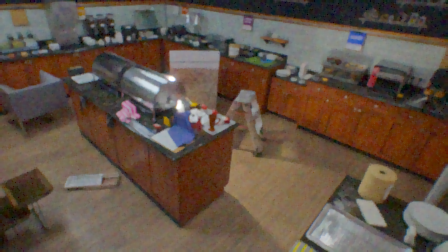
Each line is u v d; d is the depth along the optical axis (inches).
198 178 92.91
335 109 143.61
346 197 65.83
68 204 104.16
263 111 181.83
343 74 146.81
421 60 127.54
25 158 128.35
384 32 133.78
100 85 122.21
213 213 103.40
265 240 93.65
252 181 120.93
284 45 175.55
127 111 98.08
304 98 154.20
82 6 193.81
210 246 90.58
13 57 156.47
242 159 135.47
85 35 197.35
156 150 88.35
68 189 111.34
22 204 81.82
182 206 92.07
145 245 89.82
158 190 98.85
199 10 219.07
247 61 172.94
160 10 245.32
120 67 108.03
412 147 123.44
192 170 88.05
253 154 137.90
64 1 171.68
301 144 150.60
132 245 89.60
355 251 52.47
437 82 120.11
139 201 107.18
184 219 96.60
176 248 89.34
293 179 123.43
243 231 96.60
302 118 159.82
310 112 154.89
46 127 154.62
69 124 158.83
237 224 99.25
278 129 164.79
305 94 152.87
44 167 123.10
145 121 95.61
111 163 127.89
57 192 109.55
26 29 174.62
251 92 139.85
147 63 228.89
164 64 241.35
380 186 61.67
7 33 164.08
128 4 219.68
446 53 119.50
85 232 93.27
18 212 88.09
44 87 141.77
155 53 231.52
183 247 89.79
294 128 166.84
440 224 56.29
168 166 86.14
